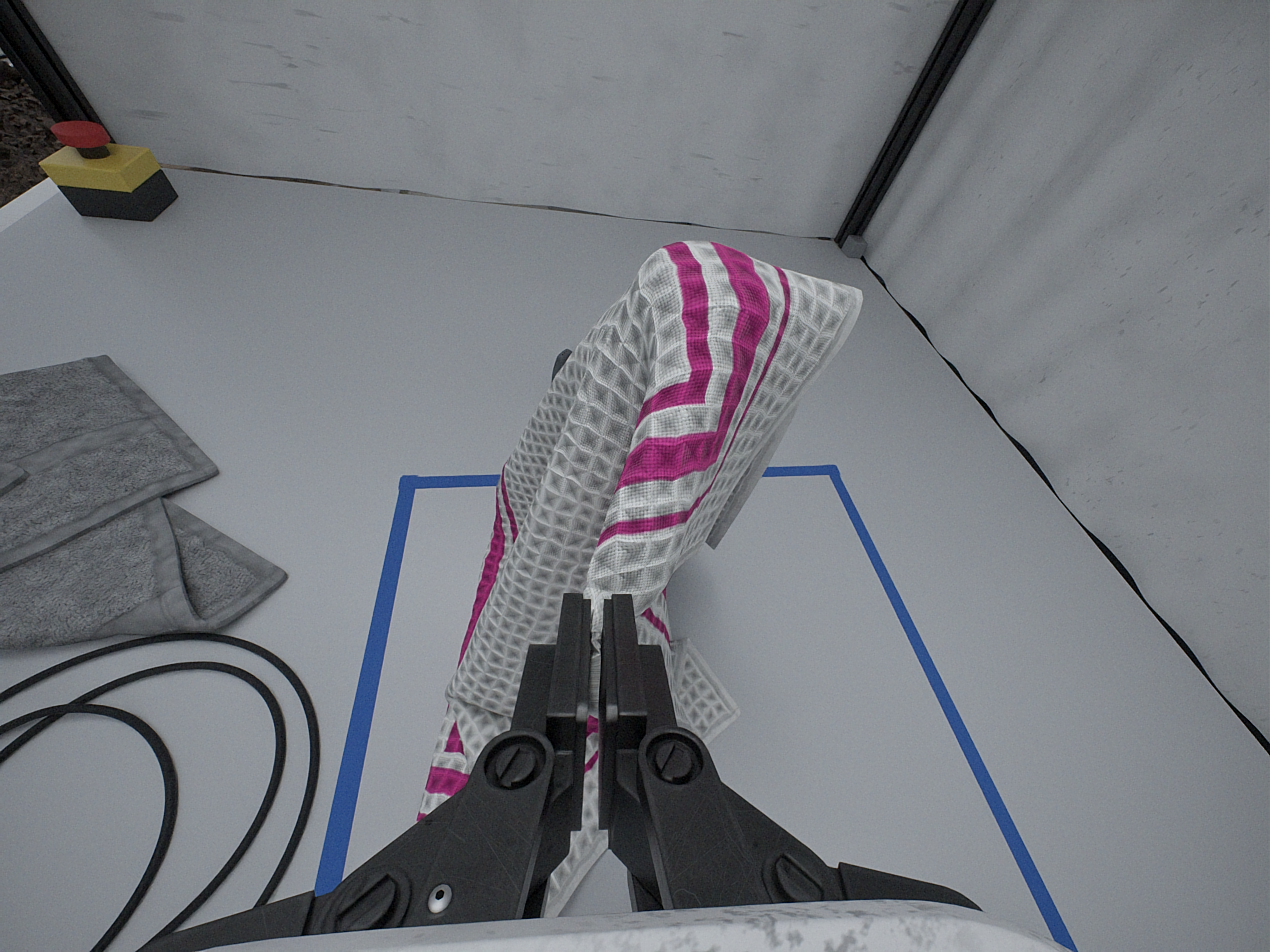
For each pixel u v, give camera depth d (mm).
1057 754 320
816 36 576
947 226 617
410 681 279
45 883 206
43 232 470
